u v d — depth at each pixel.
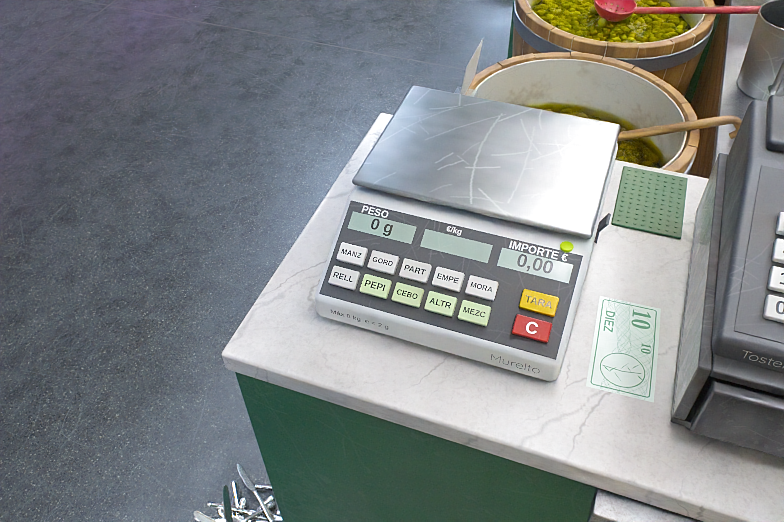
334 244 0.772
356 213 0.775
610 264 0.839
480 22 3.064
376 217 0.769
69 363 1.858
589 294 0.807
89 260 2.117
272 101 2.678
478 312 0.712
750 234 0.639
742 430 0.629
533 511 0.764
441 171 0.783
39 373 1.838
